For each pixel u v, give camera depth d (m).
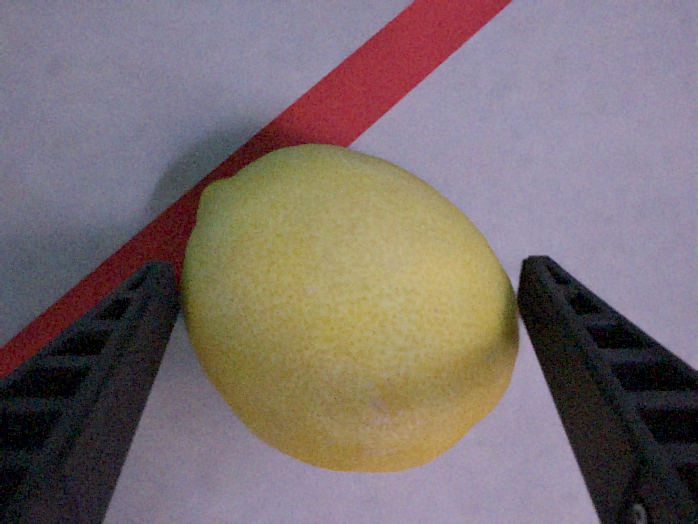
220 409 0.144
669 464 0.068
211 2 0.160
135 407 0.094
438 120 0.165
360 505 0.146
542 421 0.156
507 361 0.103
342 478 0.146
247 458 0.144
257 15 0.162
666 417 0.079
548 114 0.170
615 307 0.164
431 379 0.094
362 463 0.103
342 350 0.092
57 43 0.152
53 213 0.146
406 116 0.164
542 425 0.156
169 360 0.144
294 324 0.093
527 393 0.157
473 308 0.097
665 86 0.178
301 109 0.159
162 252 0.148
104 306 0.101
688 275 0.169
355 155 0.111
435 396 0.095
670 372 0.085
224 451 0.143
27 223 0.144
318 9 0.165
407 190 0.104
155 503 0.139
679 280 0.169
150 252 0.147
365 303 0.092
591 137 0.171
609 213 0.168
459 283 0.097
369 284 0.092
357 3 0.167
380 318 0.092
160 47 0.156
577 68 0.174
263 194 0.102
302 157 0.107
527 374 0.158
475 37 0.171
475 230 0.110
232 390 0.104
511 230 0.163
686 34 0.182
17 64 0.150
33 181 0.146
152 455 0.141
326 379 0.093
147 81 0.154
